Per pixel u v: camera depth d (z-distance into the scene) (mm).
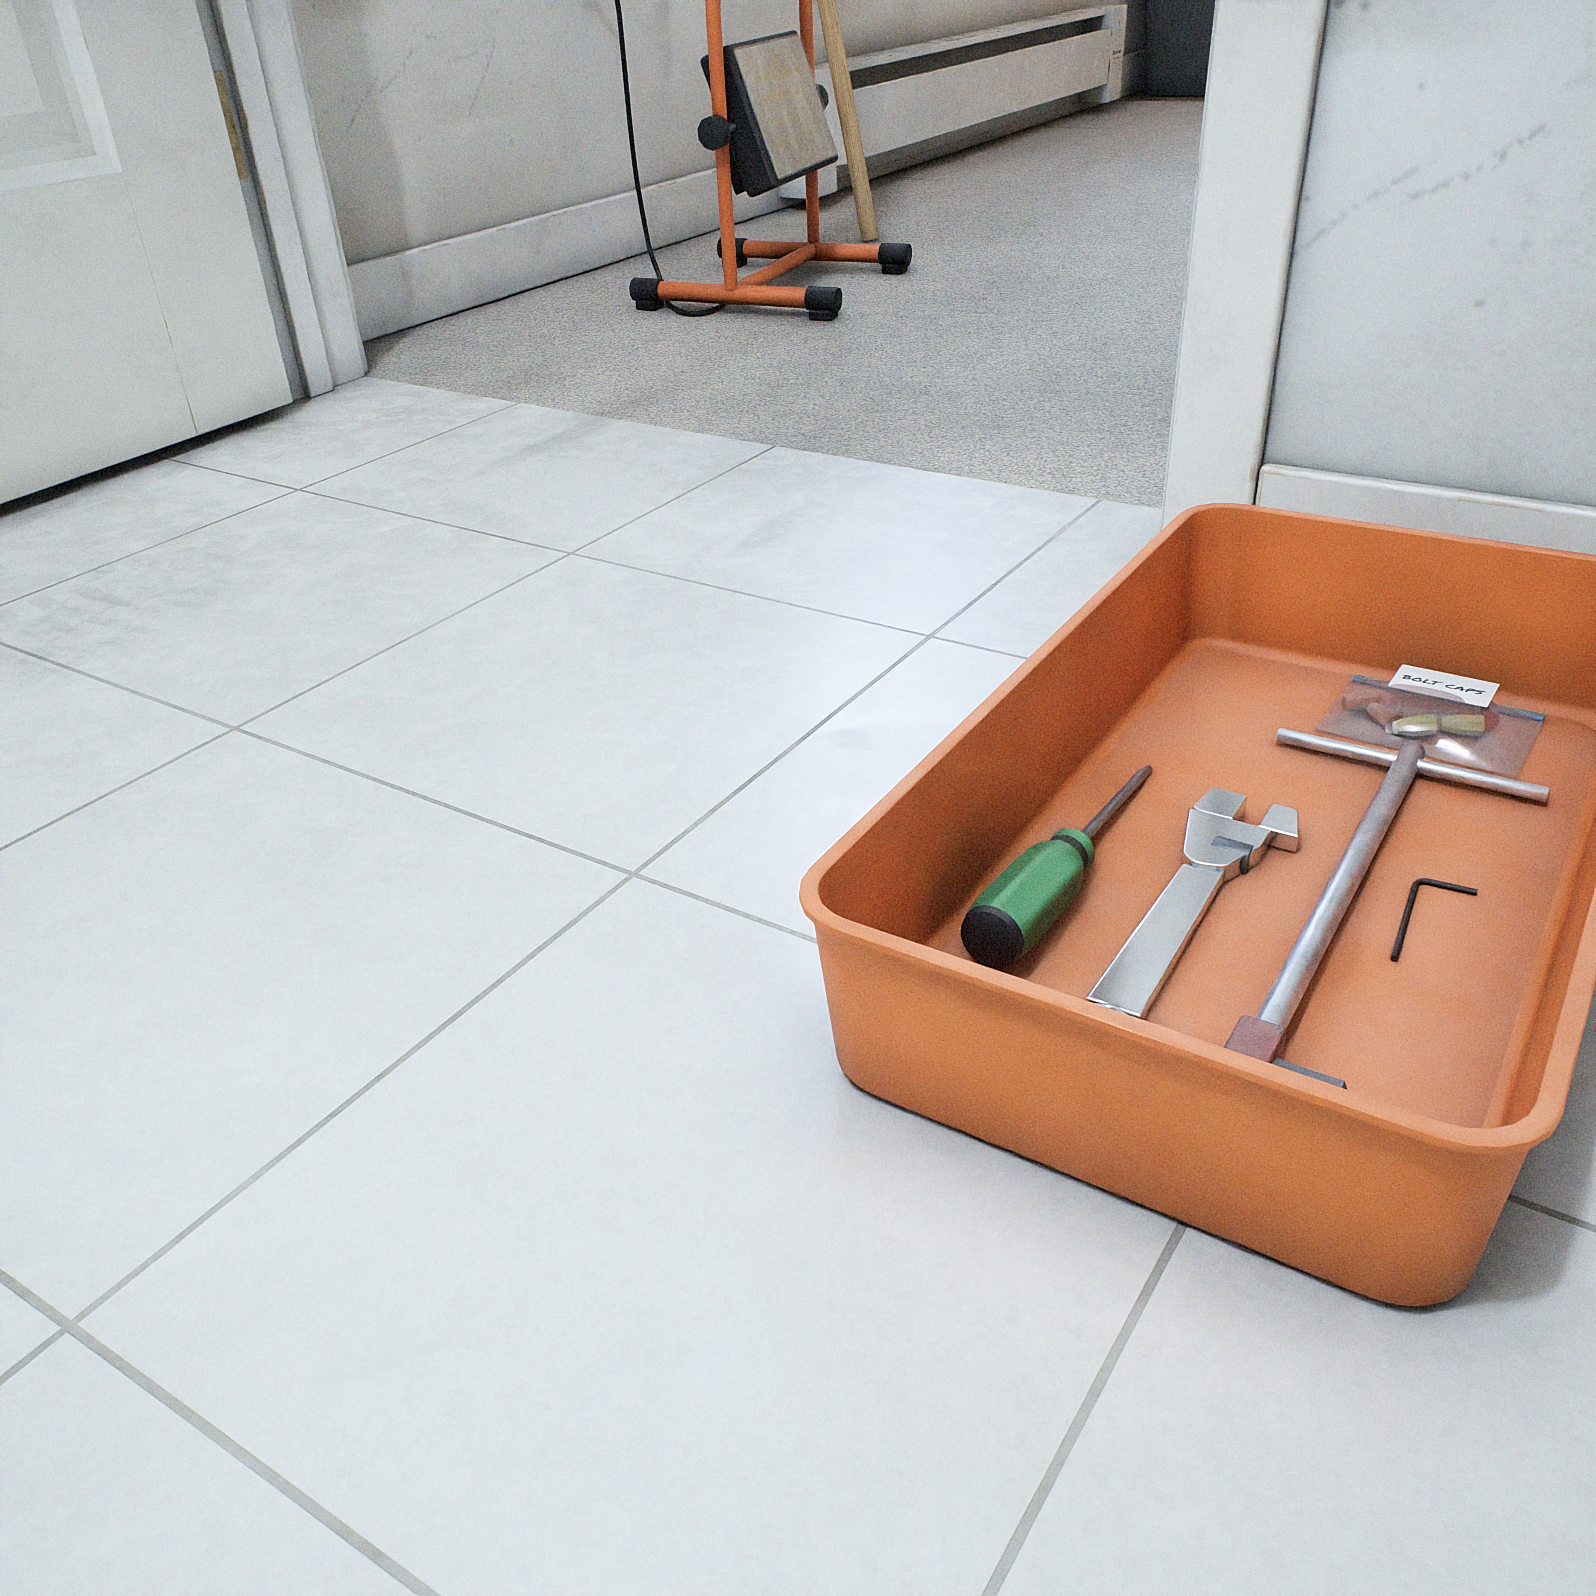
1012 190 2266
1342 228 808
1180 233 1920
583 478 1199
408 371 1515
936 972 494
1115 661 764
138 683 904
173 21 1199
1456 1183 422
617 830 731
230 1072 589
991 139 2723
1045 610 933
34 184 1135
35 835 755
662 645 916
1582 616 755
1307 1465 422
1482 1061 554
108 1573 412
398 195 1627
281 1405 455
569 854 714
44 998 637
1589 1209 497
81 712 873
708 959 637
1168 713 799
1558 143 735
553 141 1804
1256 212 818
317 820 754
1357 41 763
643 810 747
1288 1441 428
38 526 1158
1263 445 885
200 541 1113
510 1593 401
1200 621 862
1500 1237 488
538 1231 509
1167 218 2010
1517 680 785
